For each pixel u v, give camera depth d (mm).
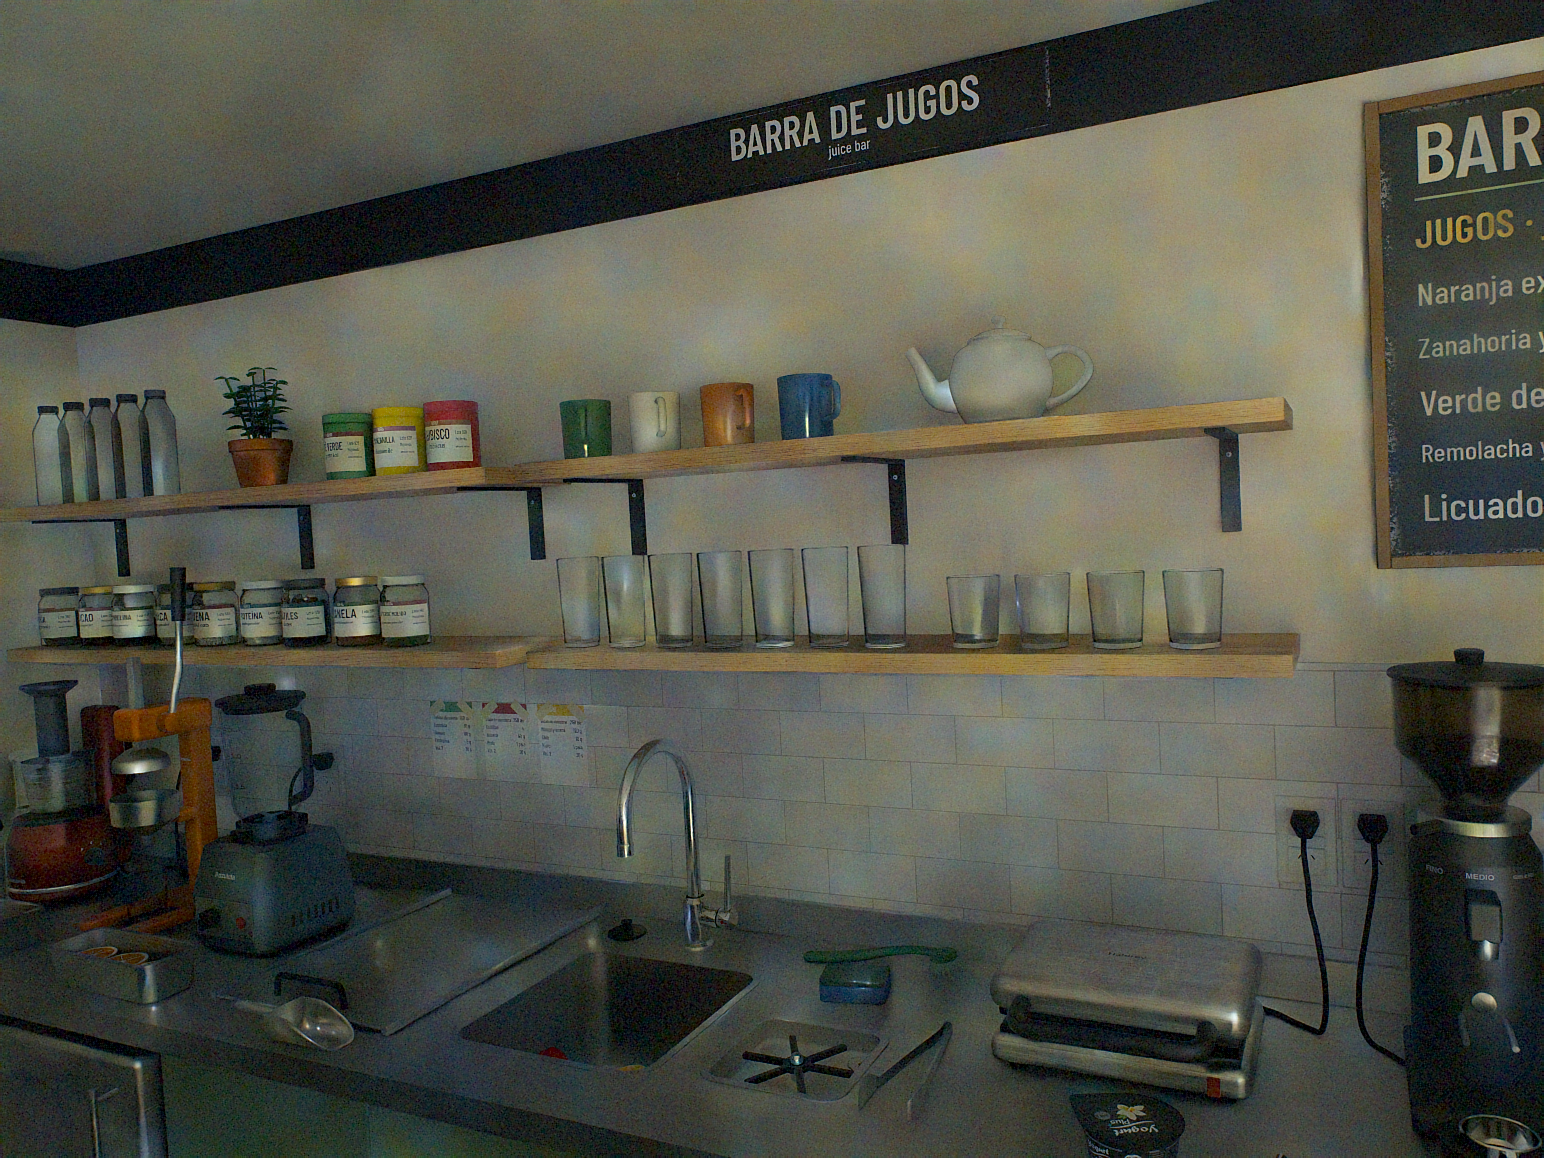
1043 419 1449
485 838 2198
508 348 2109
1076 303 1650
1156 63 1570
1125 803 1656
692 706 1972
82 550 2665
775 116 1827
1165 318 1598
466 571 2188
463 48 1561
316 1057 1546
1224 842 1599
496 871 2175
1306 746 1544
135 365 2577
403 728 2274
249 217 2301
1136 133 1599
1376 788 1510
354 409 2289
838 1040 1547
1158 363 1606
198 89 1652
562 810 2111
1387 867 1501
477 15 1464
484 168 2073
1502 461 1421
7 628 2511
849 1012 1598
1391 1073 1353
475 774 2196
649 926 1986
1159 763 1631
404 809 2287
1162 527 1617
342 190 2158
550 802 2122
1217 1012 1288
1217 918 1610
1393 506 1477
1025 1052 1388
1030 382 1504
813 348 1838
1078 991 1359
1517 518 1418
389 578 2021
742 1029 1562
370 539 2293
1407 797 1495
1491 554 1426
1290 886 1565
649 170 1938
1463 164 1419
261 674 2446
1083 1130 1265
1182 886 1628
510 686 2146
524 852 2157
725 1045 1517
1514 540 1421
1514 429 1413
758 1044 1570
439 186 2141
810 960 1782
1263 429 1485
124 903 2277
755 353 1884
